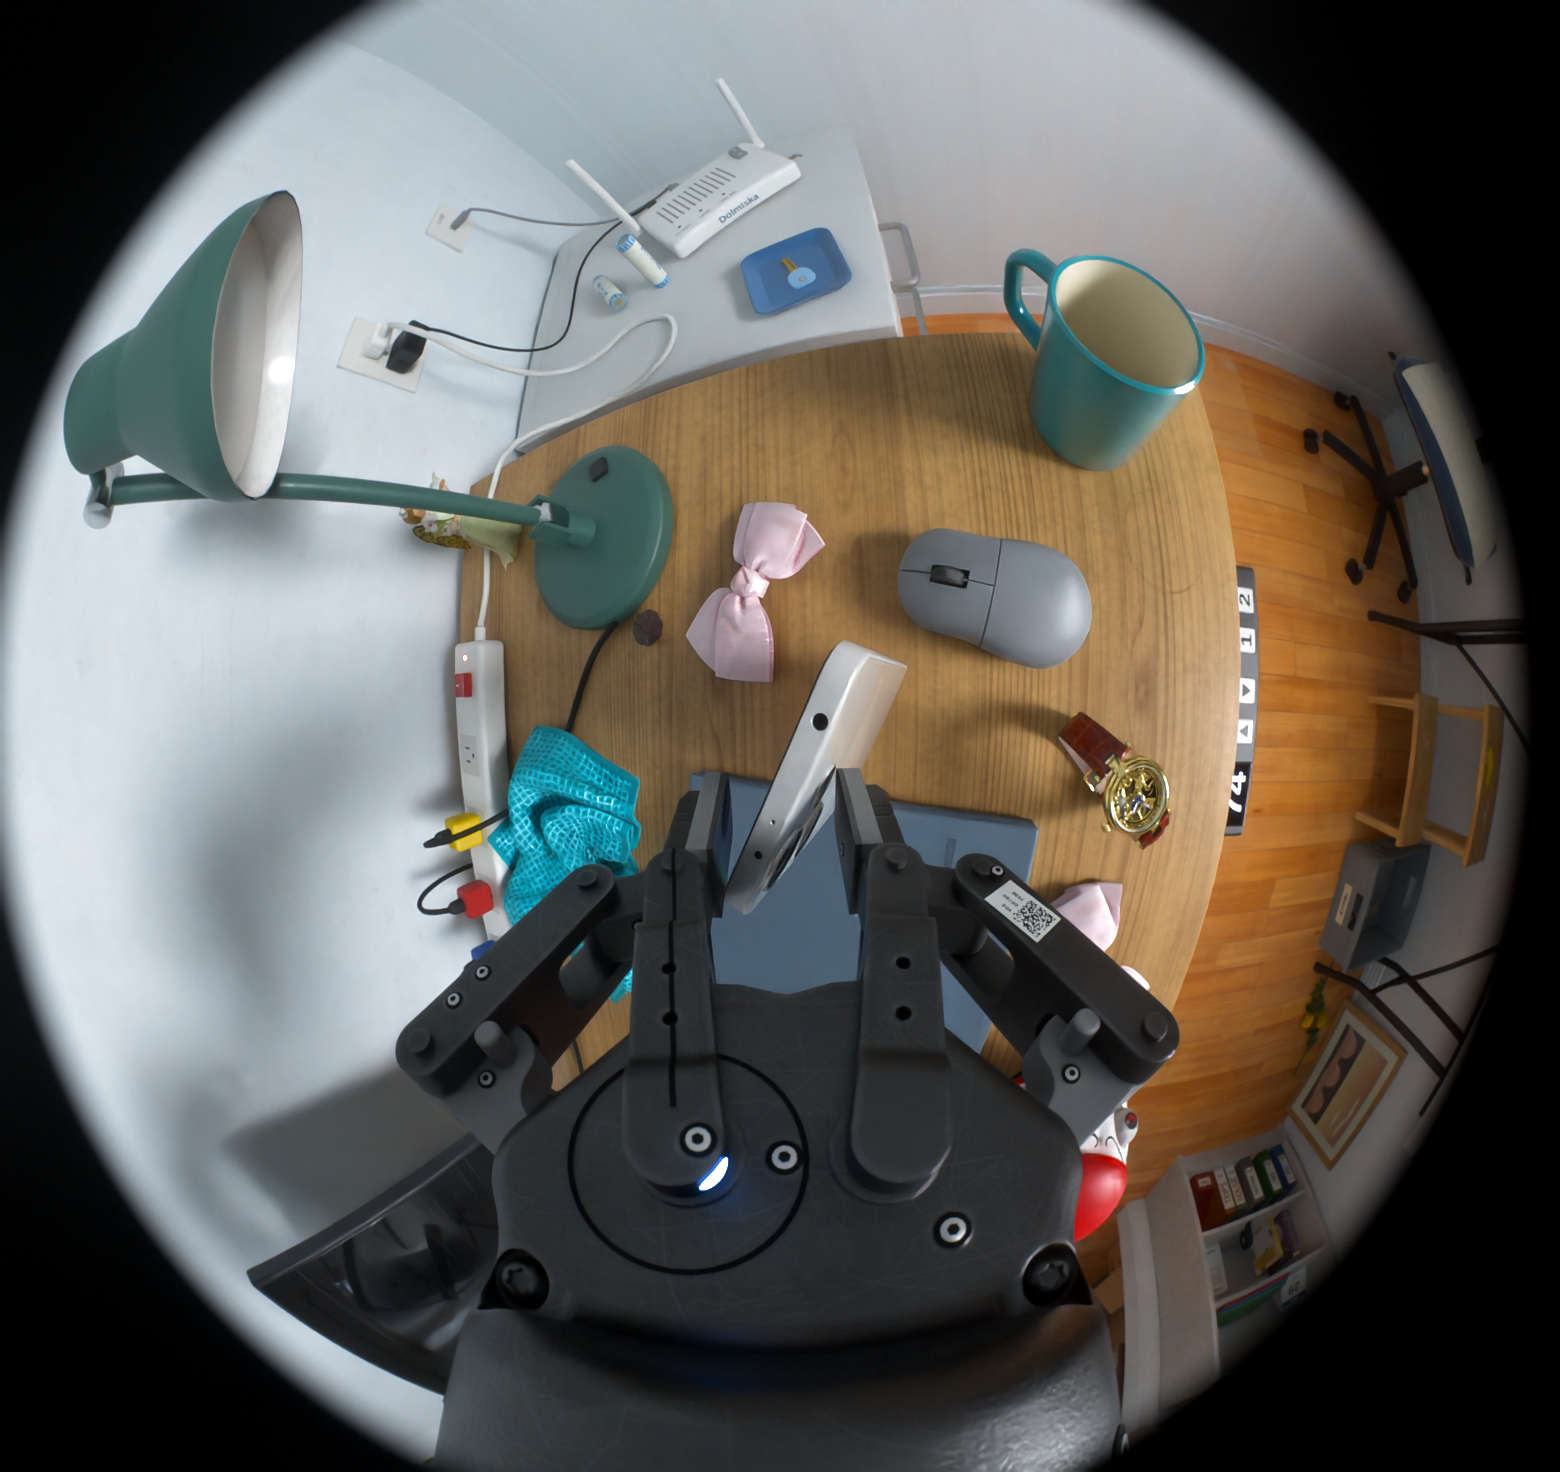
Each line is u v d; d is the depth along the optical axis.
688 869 0.091
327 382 0.236
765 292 0.330
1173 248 0.306
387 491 0.168
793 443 0.264
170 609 0.135
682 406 0.294
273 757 0.253
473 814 0.376
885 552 0.249
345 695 0.331
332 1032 0.262
